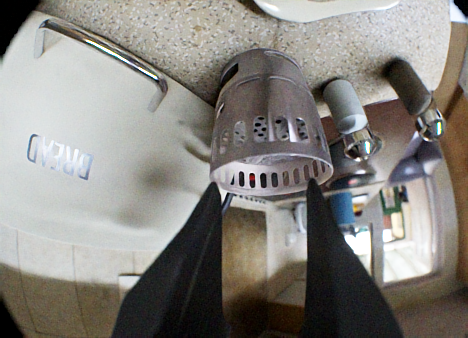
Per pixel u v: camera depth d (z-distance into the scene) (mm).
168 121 124
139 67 66
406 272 1893
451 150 854
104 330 155
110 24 56
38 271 88
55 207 67
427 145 789
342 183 506
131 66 63
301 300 665
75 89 57
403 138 224
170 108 124
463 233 600
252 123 81
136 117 101
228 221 589
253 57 103
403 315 811
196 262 57
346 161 328
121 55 55
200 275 59
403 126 190
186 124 139
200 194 168
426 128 72
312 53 108
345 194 640
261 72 95
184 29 85
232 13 76
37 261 95
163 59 109
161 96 92
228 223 587
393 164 354
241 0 66
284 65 101
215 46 105
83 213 88
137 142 106
